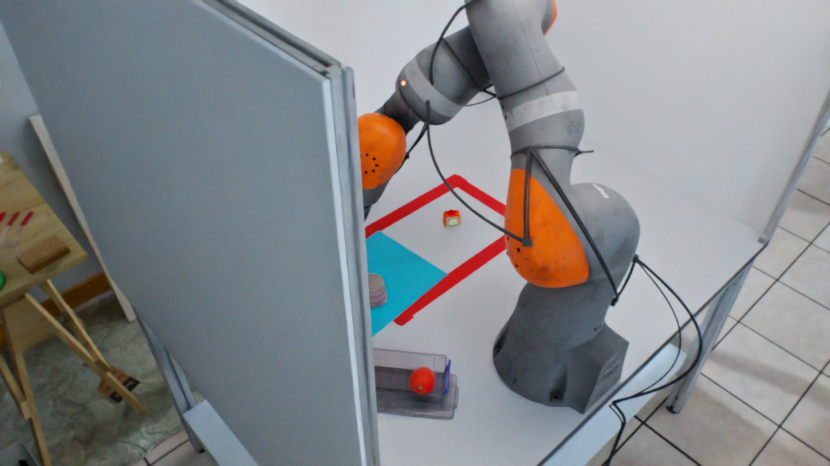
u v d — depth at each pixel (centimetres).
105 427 217.8
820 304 257.2
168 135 71.0
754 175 166.1
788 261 274.5
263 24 47.7
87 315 253.1
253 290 73.6
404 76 127.0
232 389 109.2
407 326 149.4
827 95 142.2
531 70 112.1
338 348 61.6
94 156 106.8
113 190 107.7
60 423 218.8
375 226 173.8
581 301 123.0
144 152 81.8
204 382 127.1
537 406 134.2
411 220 175.6
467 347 145.1
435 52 122.4
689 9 158.9
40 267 167.2
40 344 242.8
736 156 167.5
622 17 173.7
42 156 218.8
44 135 210.3
